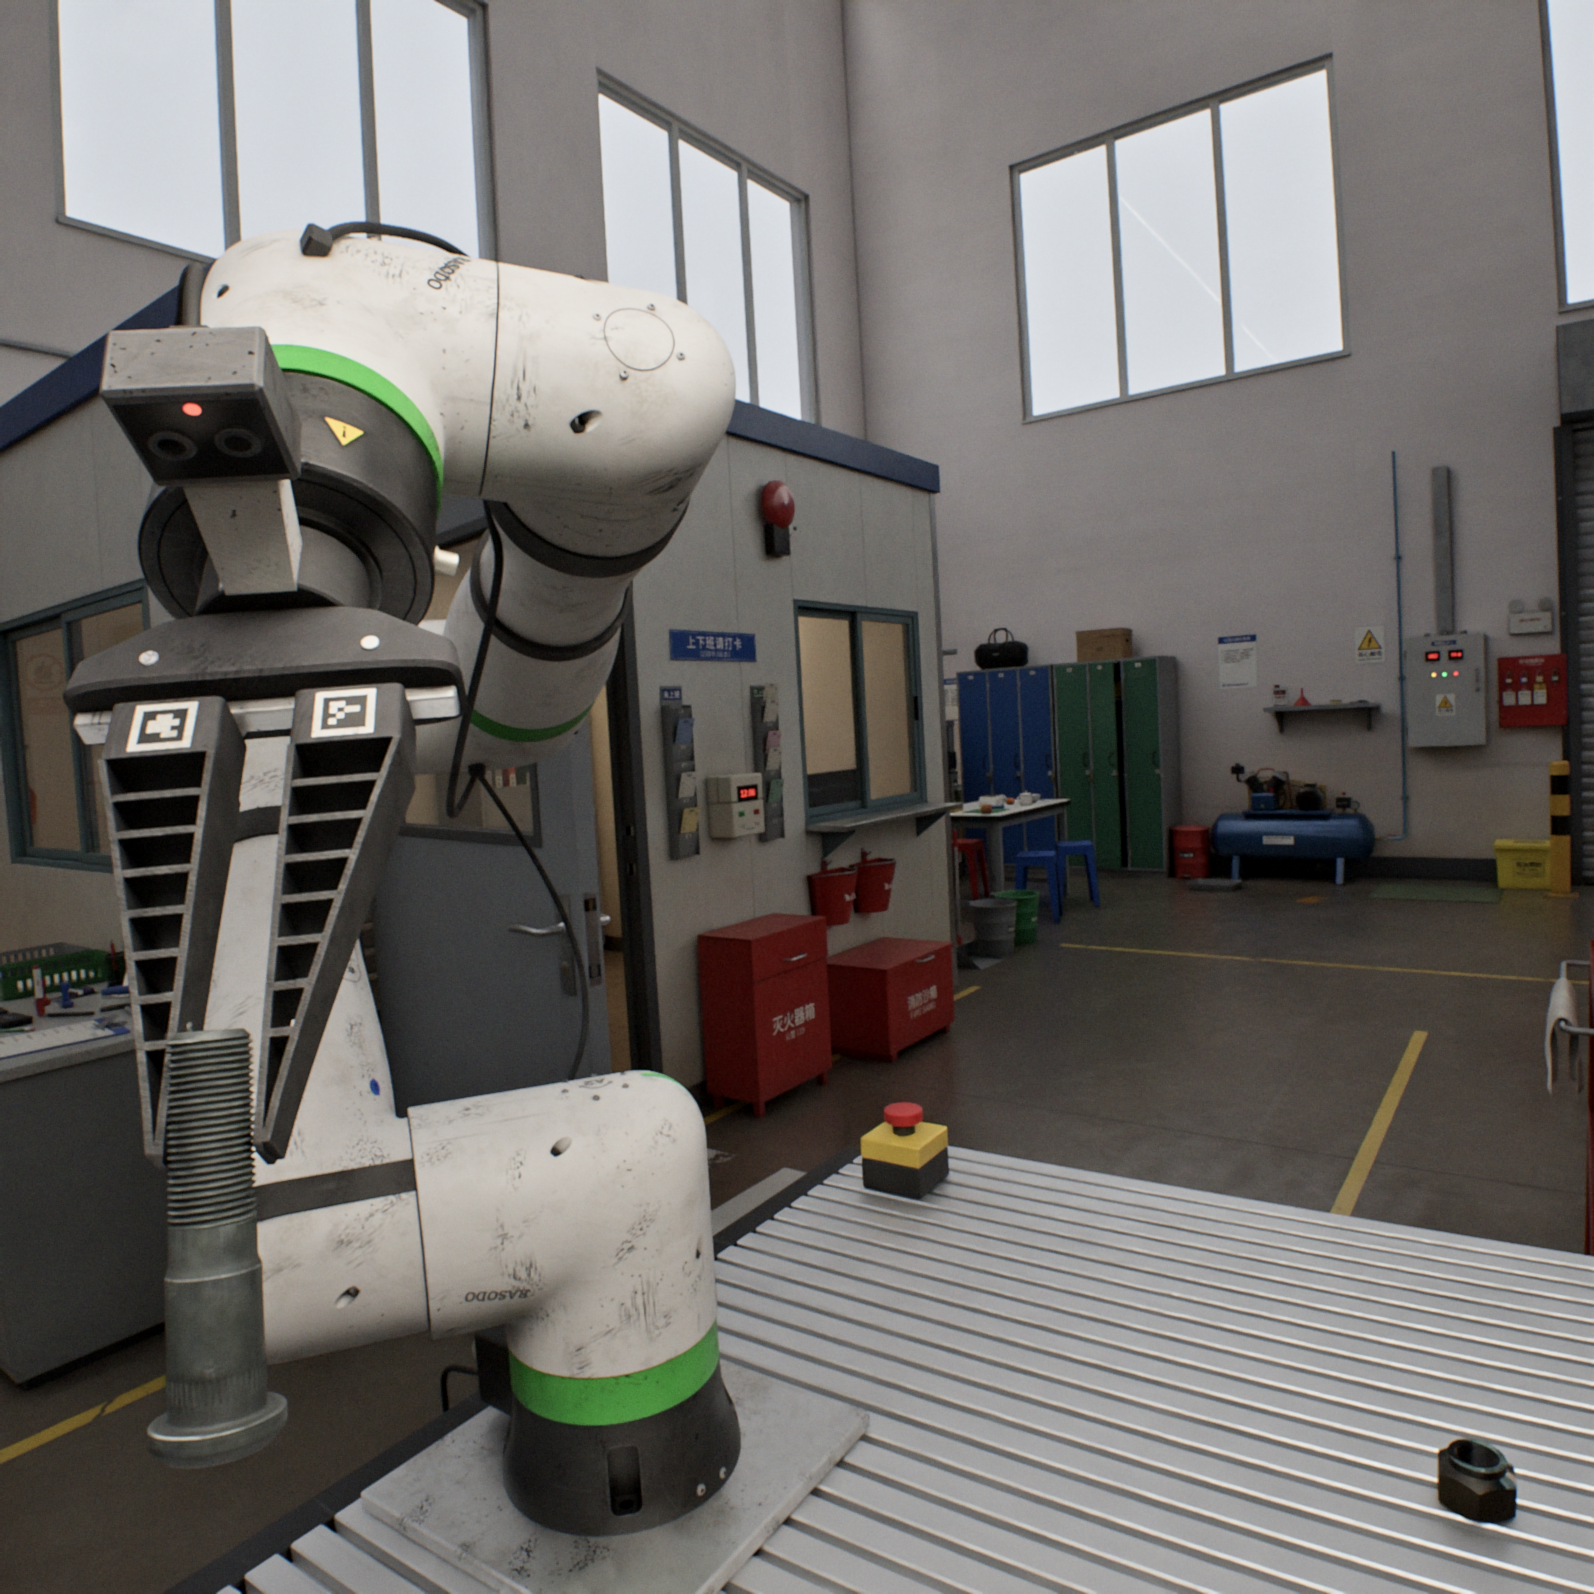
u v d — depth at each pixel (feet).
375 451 1.236
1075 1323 2.778
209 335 0.950
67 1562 5.949
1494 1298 2.732
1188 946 20.499
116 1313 8.187
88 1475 6.729
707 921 13.373
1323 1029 14.832
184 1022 0.909
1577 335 22.424
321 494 1.186
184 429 0.968
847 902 15.122
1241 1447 2.251
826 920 15.084
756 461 14.253
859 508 16.257
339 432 1.208
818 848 15.301
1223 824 27.766
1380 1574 1.892
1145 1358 2.602
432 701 1.154
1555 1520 1.955
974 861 26.677
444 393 1.447
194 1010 0.934
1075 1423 2.375
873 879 15.812
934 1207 3.523
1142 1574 1.941
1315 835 26.358
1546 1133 10.808
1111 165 29.533
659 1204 2.100
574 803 7.012
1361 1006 15.804
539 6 23.886
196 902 0.964
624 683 12.268
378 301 1.393
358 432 1.229
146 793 1.015
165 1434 0.778
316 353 1.264
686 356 1.547
